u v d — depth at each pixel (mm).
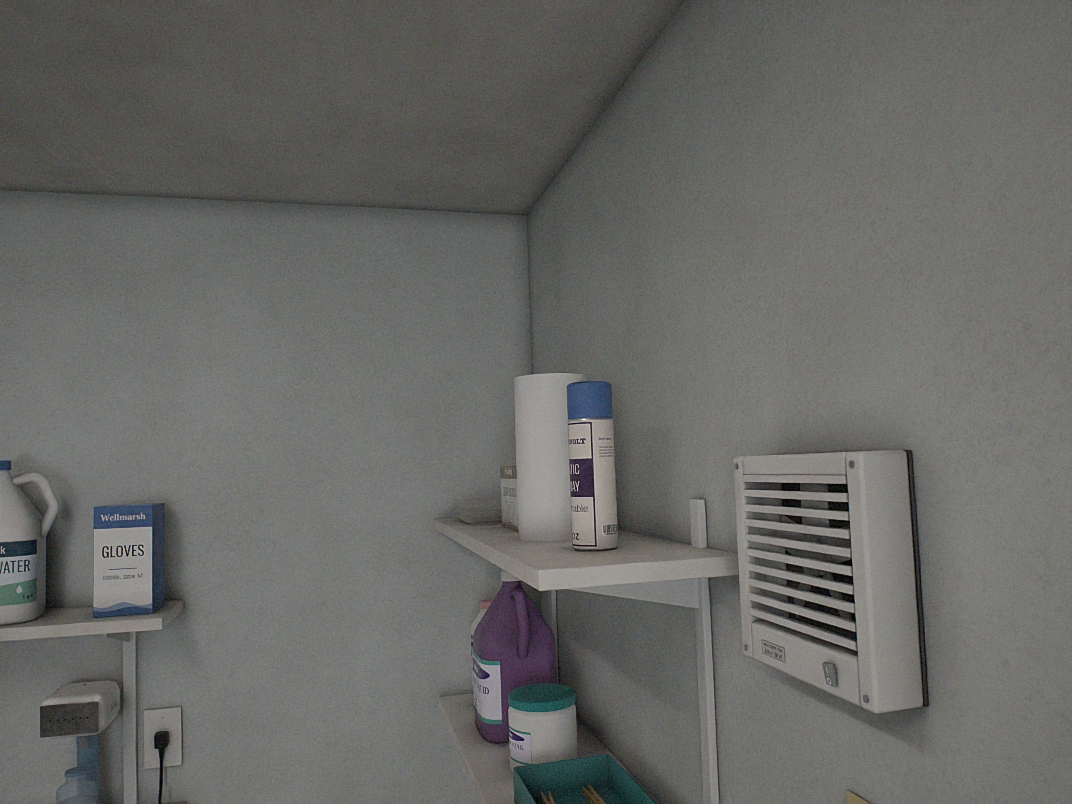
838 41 676
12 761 1432
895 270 612
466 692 1666
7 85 1112
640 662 1149
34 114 1205
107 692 1379
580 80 1170
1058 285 472
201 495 1561
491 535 1201
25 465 1482
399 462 1672
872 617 574
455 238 1748
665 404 1050
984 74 523
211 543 1558
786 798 772
